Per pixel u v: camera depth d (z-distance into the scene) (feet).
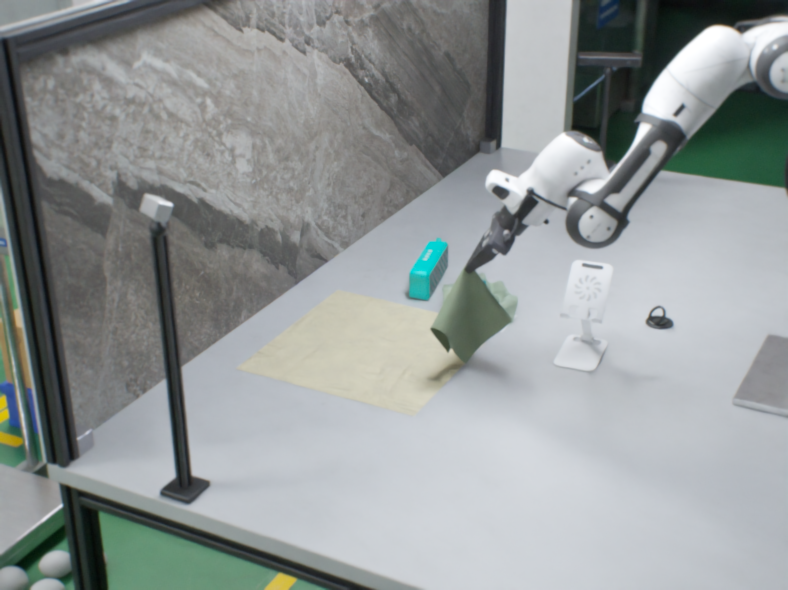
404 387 7.534
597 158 6.962
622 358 7.849
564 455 6.837
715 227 9.800
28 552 9.728
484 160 11.343
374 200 9.784
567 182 6.982
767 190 10.520
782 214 10.024
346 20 8.806
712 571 5.929
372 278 9.004
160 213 5.778
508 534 6.191
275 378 7.654
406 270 9.127
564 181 6.974
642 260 9.237
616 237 6.844
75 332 6.823
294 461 6.811
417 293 8.621
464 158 11.261
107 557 9.787
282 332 8.226
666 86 6.688
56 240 6.533
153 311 7.426
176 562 9.709
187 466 6.497
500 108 11.483
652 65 22.888
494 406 7.323
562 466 6.738
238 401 7.413
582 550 6.072
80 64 6.432
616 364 7.778
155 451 6.928
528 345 8.022
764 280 8.889
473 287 7.499
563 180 6.969
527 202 7.040
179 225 7.484
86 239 6.745
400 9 9.521
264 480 6.648
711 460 6.786
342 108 9.011
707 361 7.804
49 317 6.452
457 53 10.645
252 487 6.590
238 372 7.740
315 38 8.473
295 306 8.593
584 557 6.023
